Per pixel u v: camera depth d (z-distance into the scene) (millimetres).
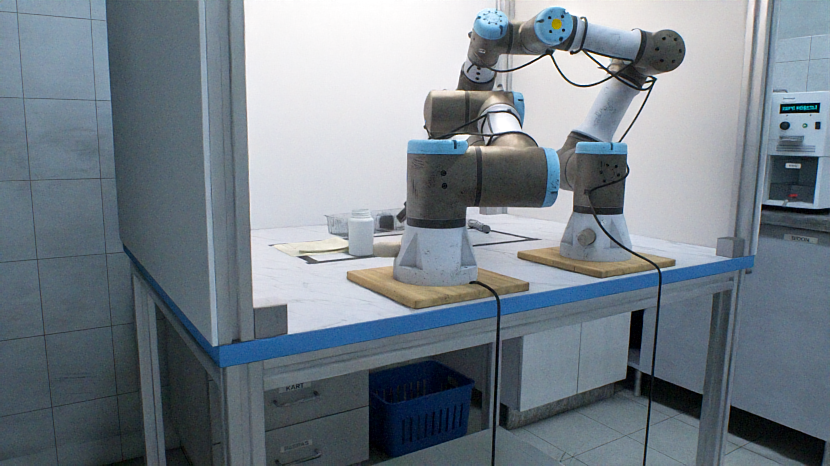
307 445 1821
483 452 1753
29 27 1773
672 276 1056
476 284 867
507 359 2346
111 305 2012
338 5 1483
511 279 901
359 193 1591
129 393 2084
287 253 1143
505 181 851
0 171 1787
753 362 2197
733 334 1223
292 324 714
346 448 1900
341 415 1872
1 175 1790
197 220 645
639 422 2452
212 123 599
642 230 1422
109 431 2065
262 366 678
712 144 1257
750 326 2197
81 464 2030
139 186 985
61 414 1974
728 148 1228
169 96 723
